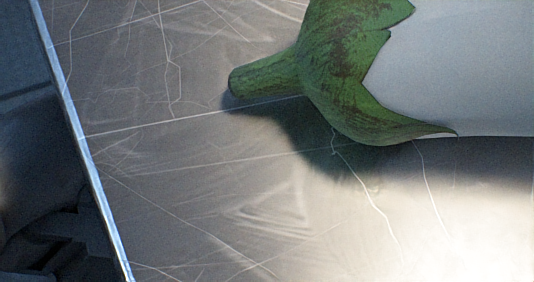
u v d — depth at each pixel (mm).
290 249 393
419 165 404
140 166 403
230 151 405
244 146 406
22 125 512
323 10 374
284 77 391
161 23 422
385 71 367
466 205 399
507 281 390
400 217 398
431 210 398
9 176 503
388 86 368
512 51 359
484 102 367
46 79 1395
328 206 399
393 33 365
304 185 401
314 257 392
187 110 410
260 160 404
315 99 383
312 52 375
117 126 408
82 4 424
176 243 394
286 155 405
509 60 359
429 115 372
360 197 400
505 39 358
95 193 401
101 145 405
